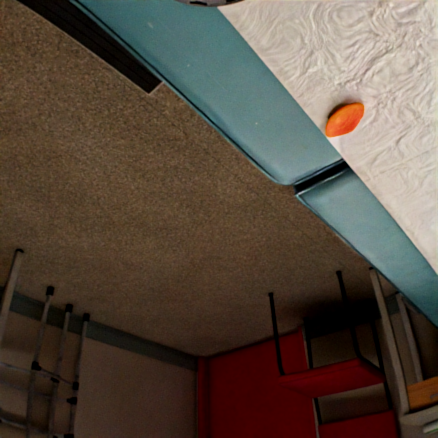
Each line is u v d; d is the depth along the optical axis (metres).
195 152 1.387
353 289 2.252
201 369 3.010
